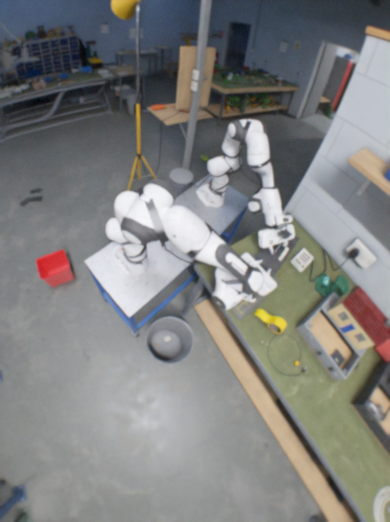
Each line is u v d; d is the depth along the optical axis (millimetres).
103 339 1415
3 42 3938
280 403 857
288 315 771
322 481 492
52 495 572
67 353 1307
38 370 1178
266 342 697
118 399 1090
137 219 589
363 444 327
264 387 983
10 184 2676
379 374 456
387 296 656
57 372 1190
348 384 498
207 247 587
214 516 515
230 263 581
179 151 3288
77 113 4340
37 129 3786
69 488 617
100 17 4824
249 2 4447
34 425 879
